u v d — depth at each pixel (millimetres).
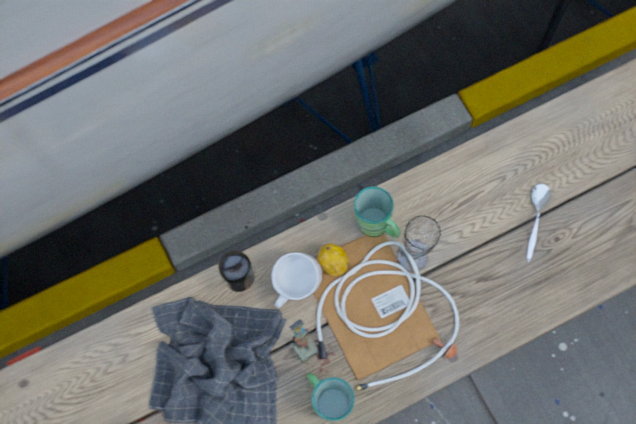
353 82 4681
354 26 1914
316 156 4541
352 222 2104
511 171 2143
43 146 1592
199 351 1961
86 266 4360
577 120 2186
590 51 2873
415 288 2048
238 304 2041
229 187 4490
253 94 1949
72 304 2612
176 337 1995
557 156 2155
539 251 2075
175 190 4488
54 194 1825
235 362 1977
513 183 2133
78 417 1960
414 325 2016
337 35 1903
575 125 2182
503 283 2050
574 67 2855
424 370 1985
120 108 1621
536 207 2102
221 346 1924
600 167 2144
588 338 2650
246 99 1954
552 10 4813
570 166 2146
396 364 1990
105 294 2621
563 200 2118
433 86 4667
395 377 1973
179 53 1562
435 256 2074
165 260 2654
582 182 2131
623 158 2151
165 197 4476
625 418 2570
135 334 2020
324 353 1986
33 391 1980
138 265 2649
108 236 4410
